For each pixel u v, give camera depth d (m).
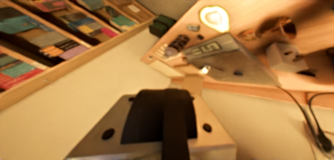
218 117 0.553
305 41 0.228
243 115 0.478
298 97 0.377
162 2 1.243
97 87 0.991
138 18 1.287
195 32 0.369
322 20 0.185
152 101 0.061
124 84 1.122
